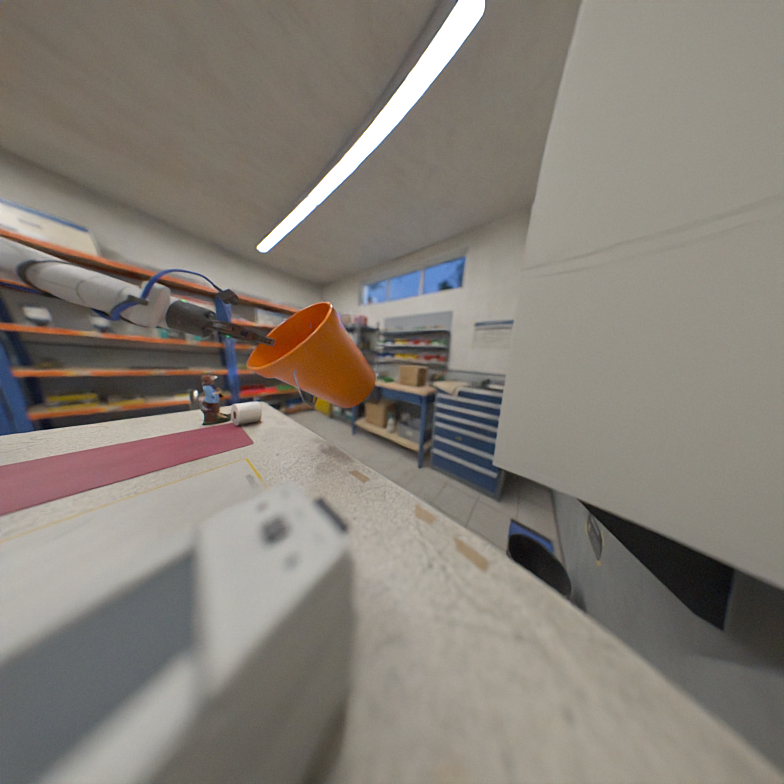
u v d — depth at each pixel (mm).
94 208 2089
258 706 101
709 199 216
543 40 919
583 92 264
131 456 455
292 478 390
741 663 327
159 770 82
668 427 237
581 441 284
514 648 188
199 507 319
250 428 620
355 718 155
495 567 248
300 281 3486
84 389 2129
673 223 227
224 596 114
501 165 1327
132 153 1613
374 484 384
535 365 309
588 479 284
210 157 1500
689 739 172
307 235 2206
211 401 624
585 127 263
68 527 300
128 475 394
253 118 1231
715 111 217
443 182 1452
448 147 1240
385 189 1540
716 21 220
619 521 376
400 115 1054
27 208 1758
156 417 684
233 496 340
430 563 246
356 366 521
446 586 225
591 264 262
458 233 1979
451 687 167
